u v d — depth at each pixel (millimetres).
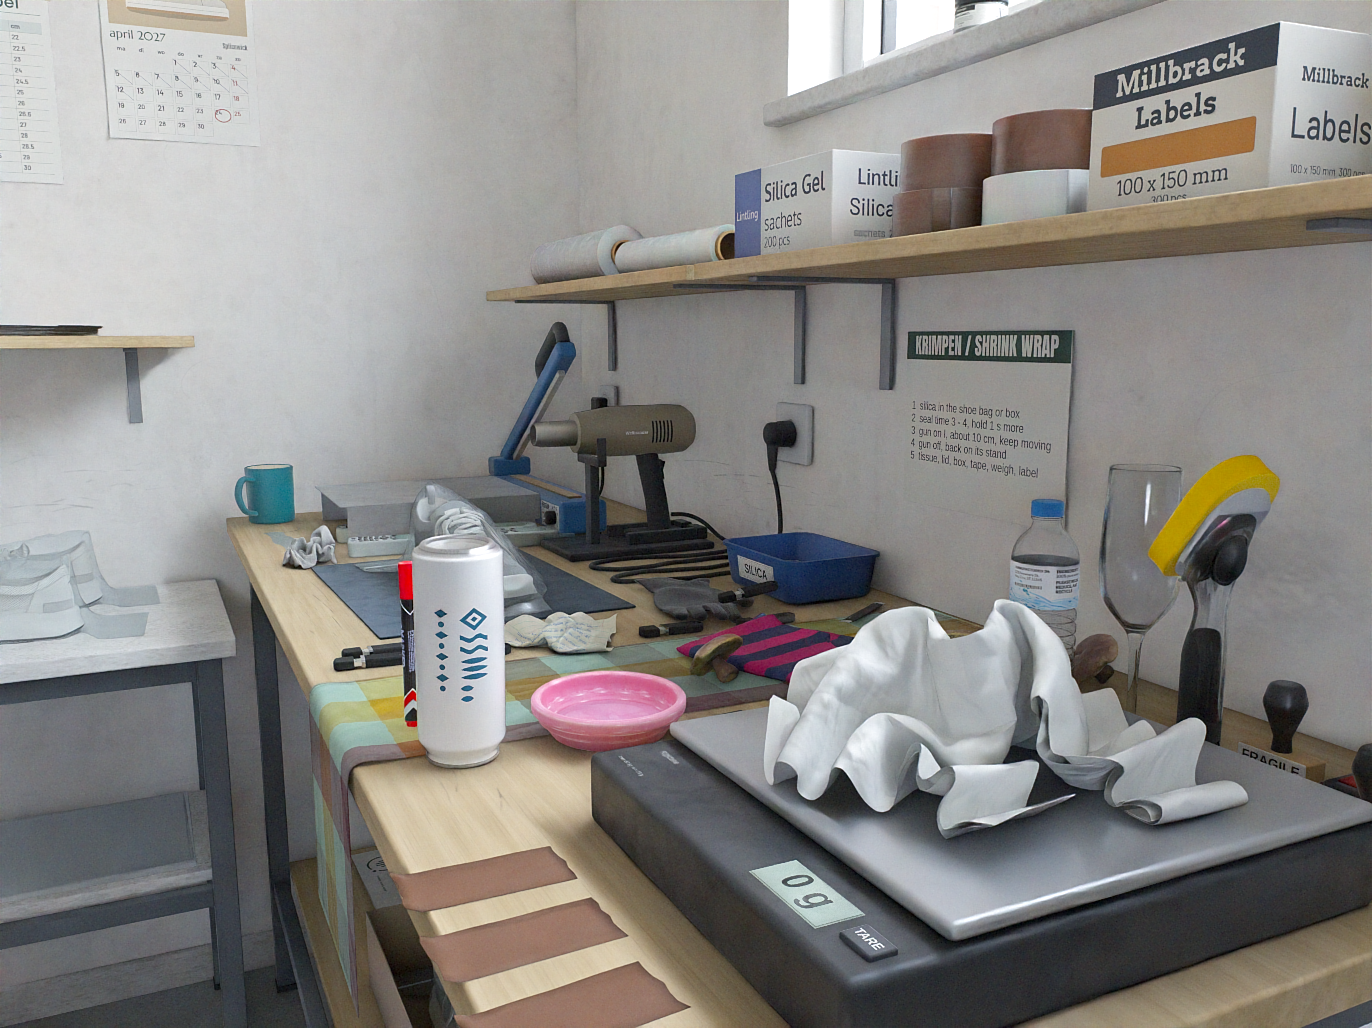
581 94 2206
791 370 1573
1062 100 1086
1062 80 1085
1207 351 960
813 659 721
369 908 1945
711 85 1723
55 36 1840
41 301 1885
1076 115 908
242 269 2011
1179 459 994
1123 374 1044
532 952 583
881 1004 479
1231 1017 536
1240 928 577
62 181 1870
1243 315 926
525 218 2218
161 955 2115
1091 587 1099
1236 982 554
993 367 1190
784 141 1546
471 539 847
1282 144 722
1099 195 854
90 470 1953
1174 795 592
